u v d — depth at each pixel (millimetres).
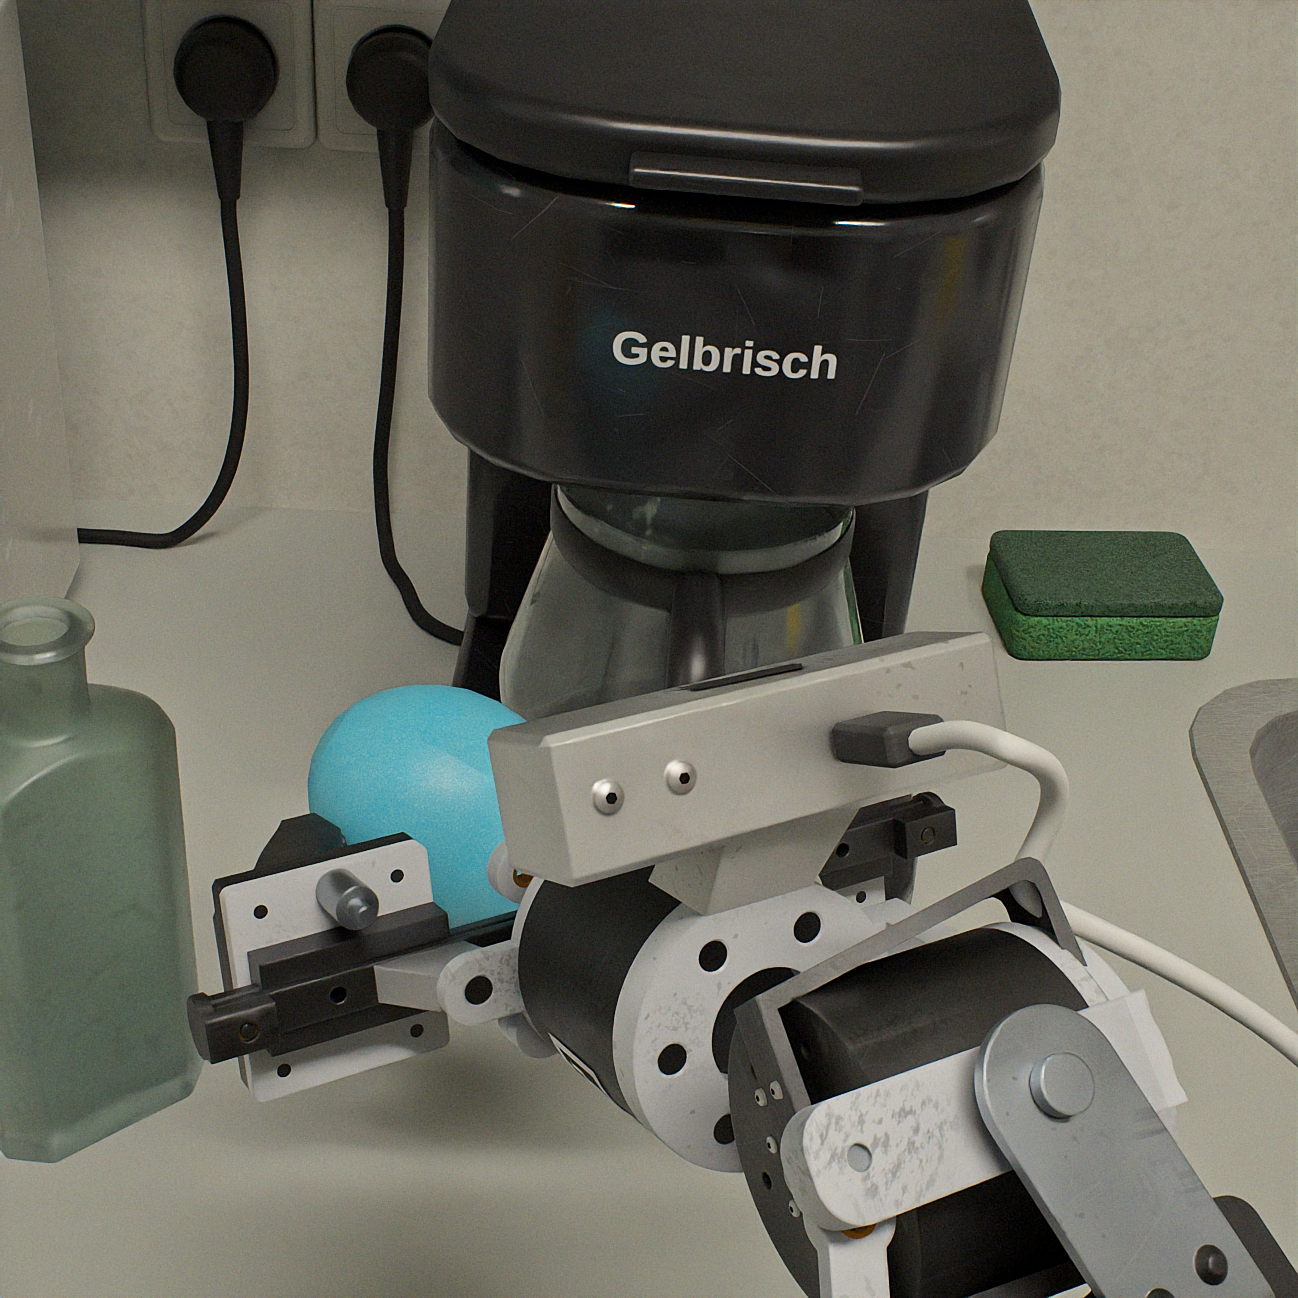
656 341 538
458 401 575
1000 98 536
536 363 548
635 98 515
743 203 521
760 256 523
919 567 947
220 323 903
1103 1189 280
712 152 505
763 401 547
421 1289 577
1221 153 868
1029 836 324
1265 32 839
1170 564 900
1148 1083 298
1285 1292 288
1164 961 339
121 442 936
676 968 349
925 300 538
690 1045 354
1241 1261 284
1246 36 840
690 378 544
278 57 826
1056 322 911
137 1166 609
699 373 543
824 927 363
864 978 314
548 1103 642
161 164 862
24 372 771
